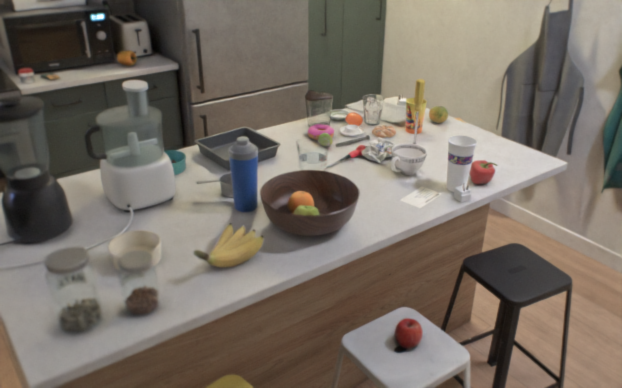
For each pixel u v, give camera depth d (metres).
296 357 2.046
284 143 2.215
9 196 1.532
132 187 1.696
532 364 2.470
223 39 3.159
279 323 1.924
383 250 2.109
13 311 1.333
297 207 1.622
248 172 1.682
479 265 1.976
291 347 2.008
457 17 3.487
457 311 2.606
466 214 2.345
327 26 3.701
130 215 1.722
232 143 2.196
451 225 2.311
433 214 1.755
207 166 2.026
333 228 1.579
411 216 1.742
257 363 1.935
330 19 3.694
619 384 2.378
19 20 2.793
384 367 1.552
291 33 3.405
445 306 2.526
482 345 2.568
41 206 1.543
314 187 1.778
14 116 1.422
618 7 2.723
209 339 1.762
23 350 1.223
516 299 1.816
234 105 3.361
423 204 1.807
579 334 2.641
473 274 1.947
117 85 3.041
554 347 2.564
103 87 3.002
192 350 1.738
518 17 3.159
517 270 1.953
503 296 1.836
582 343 2.589
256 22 3.240
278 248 1.579
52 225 1.577
